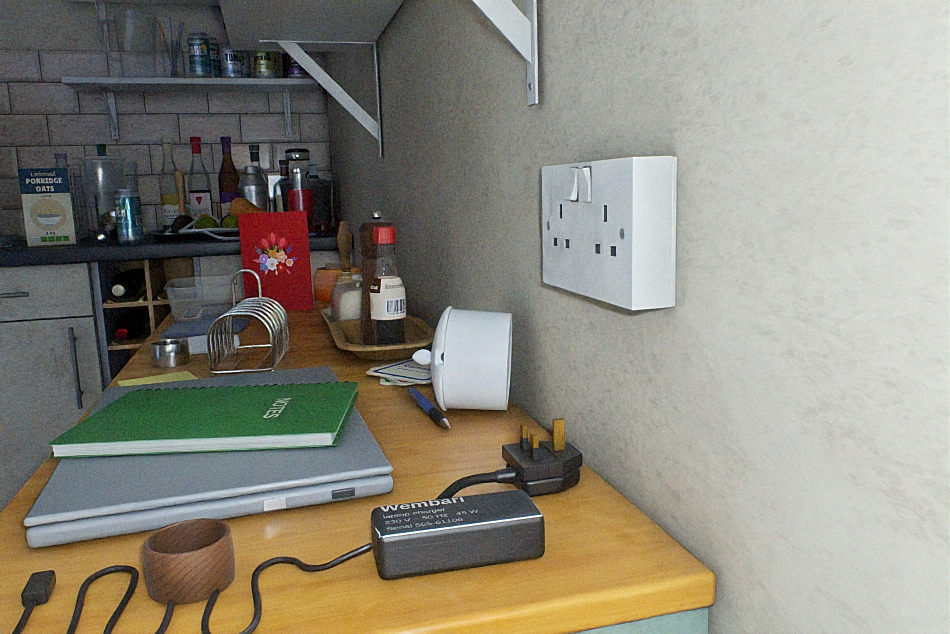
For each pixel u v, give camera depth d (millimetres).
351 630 362
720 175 385
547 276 561
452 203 953
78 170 2479
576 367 593
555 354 636
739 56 363
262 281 1370
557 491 514
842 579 321
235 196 2531
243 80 2391
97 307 2032
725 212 383
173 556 385
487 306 830
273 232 1353
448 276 1006
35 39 2396
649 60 446
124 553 449
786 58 331
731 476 396
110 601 395
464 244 909
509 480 524
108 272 2142
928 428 272
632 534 453
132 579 411
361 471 509
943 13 254
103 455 549
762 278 358
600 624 391
